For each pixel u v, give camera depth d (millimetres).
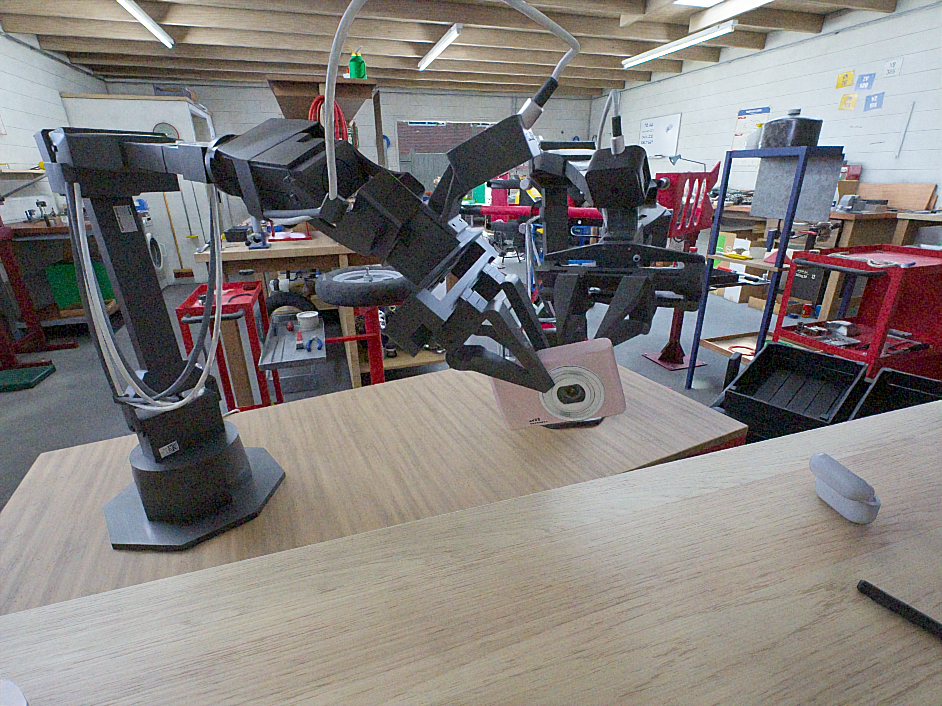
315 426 794
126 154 410
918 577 377
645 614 349
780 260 2079
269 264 2203
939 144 3587
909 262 1908
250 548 534
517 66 5854
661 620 344
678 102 6028
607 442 734
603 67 5590
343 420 812
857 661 313
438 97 7096
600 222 1702
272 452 720
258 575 388
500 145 255
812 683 300
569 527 436
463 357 307
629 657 318
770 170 2313
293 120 350
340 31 199
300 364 1592
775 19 4105
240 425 800
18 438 2314
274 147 316
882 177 3973
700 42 4596
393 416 823
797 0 3474
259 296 2102
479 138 256
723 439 753
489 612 352
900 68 3759
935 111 3586
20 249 3784
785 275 4919
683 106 5957
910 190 3770
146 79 5960
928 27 3564
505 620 346
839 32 4149
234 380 2326
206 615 353
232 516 572
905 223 3461
